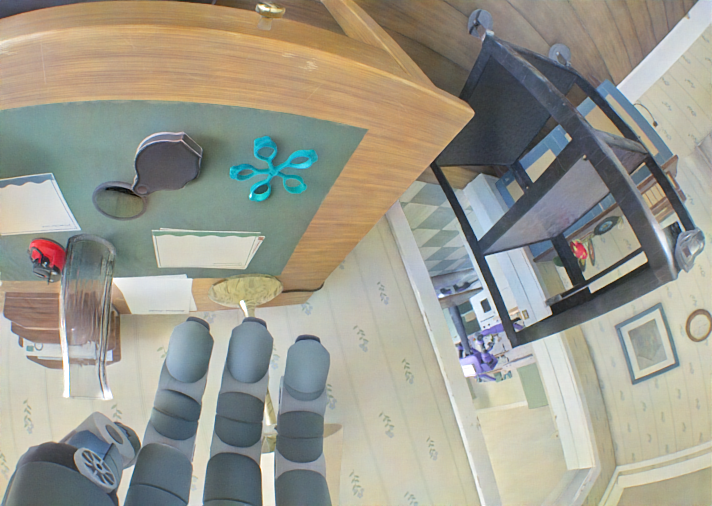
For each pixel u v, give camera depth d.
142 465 0.081
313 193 0.350
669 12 0.560
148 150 0.197
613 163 0.480
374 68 0.219
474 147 1.226
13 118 0.102
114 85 0.144
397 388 0.778
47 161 0.157
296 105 0.231
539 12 0.758
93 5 0.128
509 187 1.611
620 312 1.307
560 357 1.296
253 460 0.119
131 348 0.506
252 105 0.216
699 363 0.762
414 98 0.256
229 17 0.201
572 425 1.148
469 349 4.232
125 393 0.448
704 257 0.814
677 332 0.940
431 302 0.986
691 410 0.723
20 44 0.064
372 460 0.630
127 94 0.156
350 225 0.448
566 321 0.690
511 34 0.867
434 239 2.607
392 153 0.324
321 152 0.291
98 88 0.138
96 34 0.102
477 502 0.656
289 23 0.245
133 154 0.206
